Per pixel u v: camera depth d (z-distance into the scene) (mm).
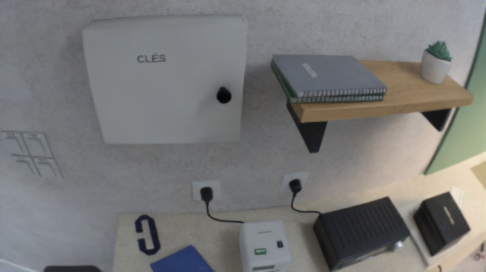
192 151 704
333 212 752
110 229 855
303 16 563
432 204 698
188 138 591
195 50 495
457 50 668
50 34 498
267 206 871
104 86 503
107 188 742
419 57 658
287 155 758
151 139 581
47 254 966
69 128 621
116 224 840
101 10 496
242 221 800
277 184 817
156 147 683
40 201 753
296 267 670
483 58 682
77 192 741
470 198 798
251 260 600
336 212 751
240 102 563
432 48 538
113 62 482
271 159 757
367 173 875
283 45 591
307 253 712
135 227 762
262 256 610
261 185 809
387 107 459
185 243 735
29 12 462
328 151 777
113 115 538
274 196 847
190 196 794
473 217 705
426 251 626
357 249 627
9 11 447
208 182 760
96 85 500
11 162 653
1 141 609
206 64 512
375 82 474
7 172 672
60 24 492
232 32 488
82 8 486
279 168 781
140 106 537
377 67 599
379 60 644
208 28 478
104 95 513
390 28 601
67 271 755
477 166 961
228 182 782
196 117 567
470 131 883
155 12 518
